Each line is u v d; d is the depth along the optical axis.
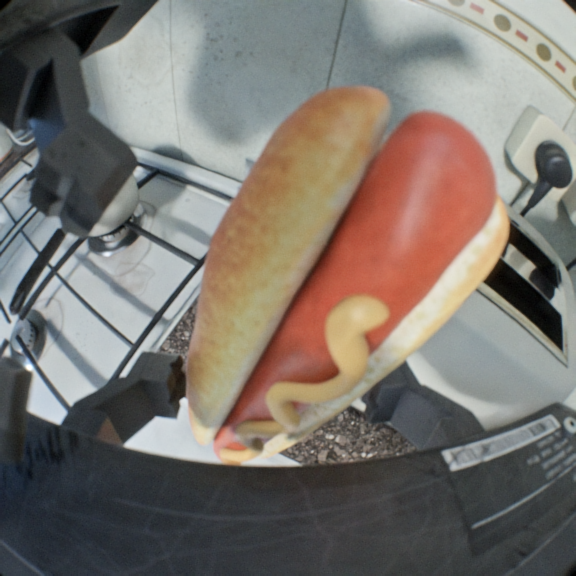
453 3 0.092
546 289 0.125
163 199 0.438
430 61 0.162
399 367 0.086
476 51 0.124
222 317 0.055
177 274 0.368
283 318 0.054
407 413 0.077
